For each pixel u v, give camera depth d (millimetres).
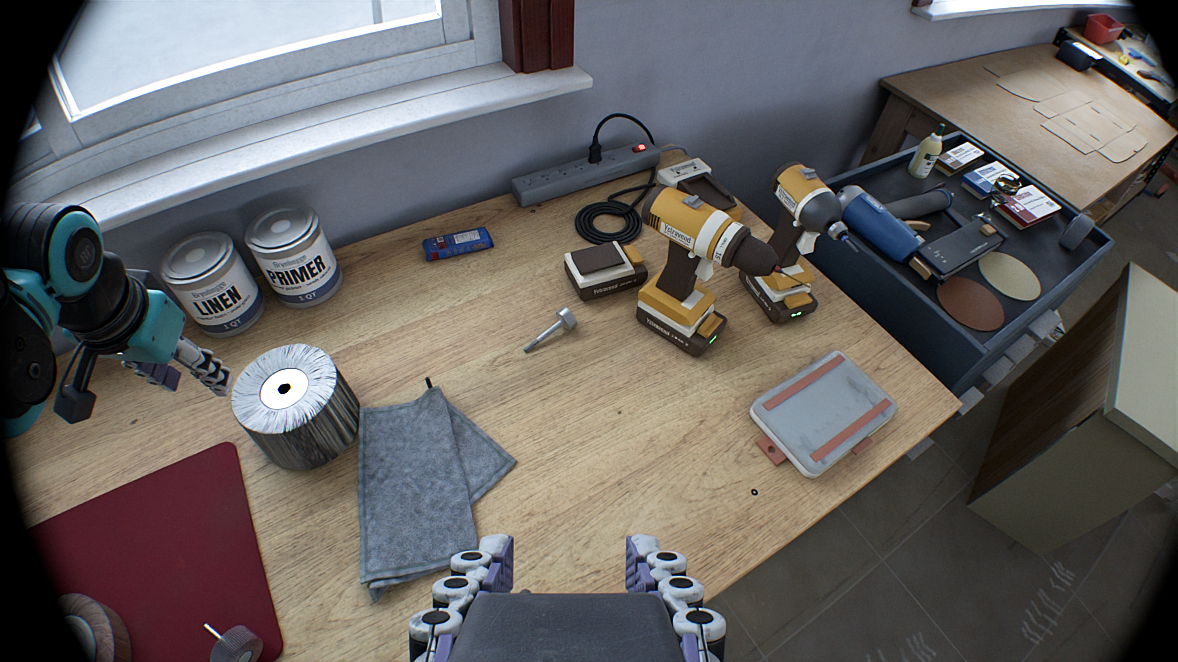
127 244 719
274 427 585
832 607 1370
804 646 1306
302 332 783
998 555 1468
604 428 714
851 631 1332
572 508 644
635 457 691
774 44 1160
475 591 164
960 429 1740
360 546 592
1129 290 1303
